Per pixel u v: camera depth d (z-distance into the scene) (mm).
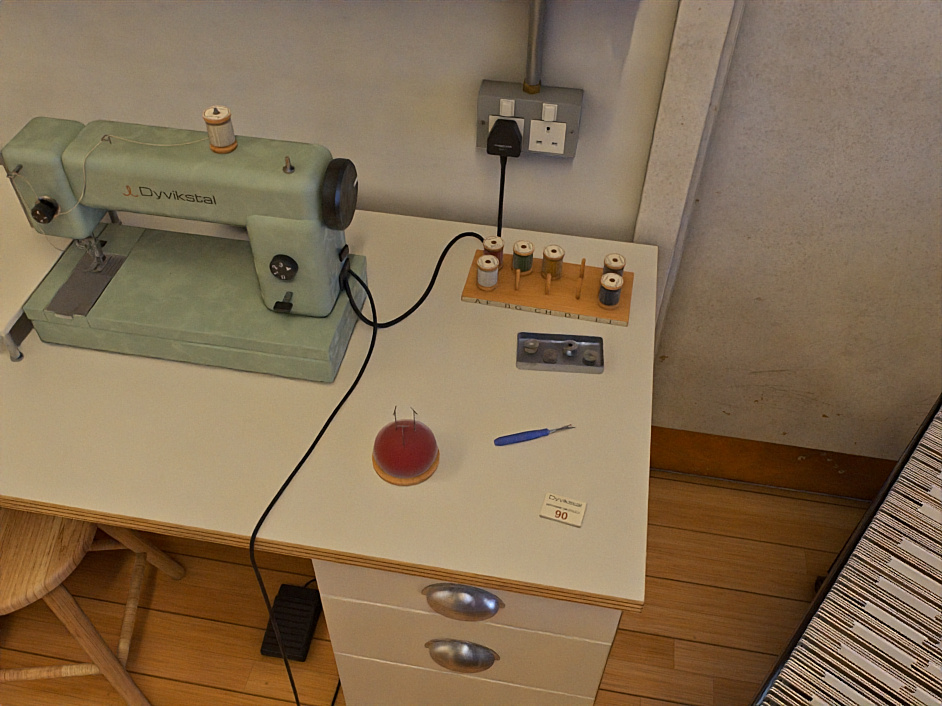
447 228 1378
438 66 1224
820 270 1482
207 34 1252
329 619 1156
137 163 998
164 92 1338
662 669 1652
